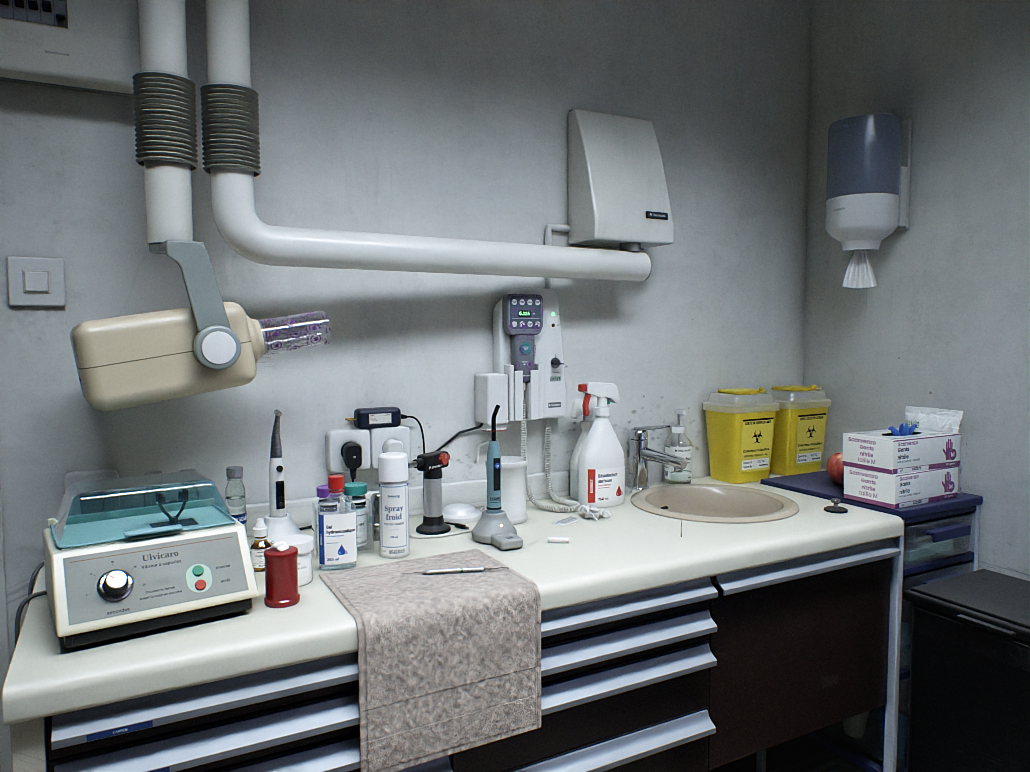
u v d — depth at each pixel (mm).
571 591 1155
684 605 1297
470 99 1595
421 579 1152
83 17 1191
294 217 1436
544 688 1164
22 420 1247
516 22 1635
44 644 927
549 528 1461
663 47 1828
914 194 1818
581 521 1514
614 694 1204
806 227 2102
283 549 1055
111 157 1285
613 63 1762
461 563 1230
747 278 2007
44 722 848
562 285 1732
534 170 1679
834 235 1839
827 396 2062
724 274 1967
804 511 1591
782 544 1374
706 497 1818
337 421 1500
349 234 1331
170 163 1157
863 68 1927
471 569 1181
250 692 936
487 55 1607
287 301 1439
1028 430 1610
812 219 2084
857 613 1521
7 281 1225
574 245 1727
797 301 2102
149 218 1164
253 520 1411
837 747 1706
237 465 1414
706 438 1971
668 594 1263
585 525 1483
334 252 1307
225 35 1191
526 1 1644
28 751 838
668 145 1853
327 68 1449
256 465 1430
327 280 1473
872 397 1939
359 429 1488
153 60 1141
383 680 1009
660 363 1883
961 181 1716
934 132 1768
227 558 1026
